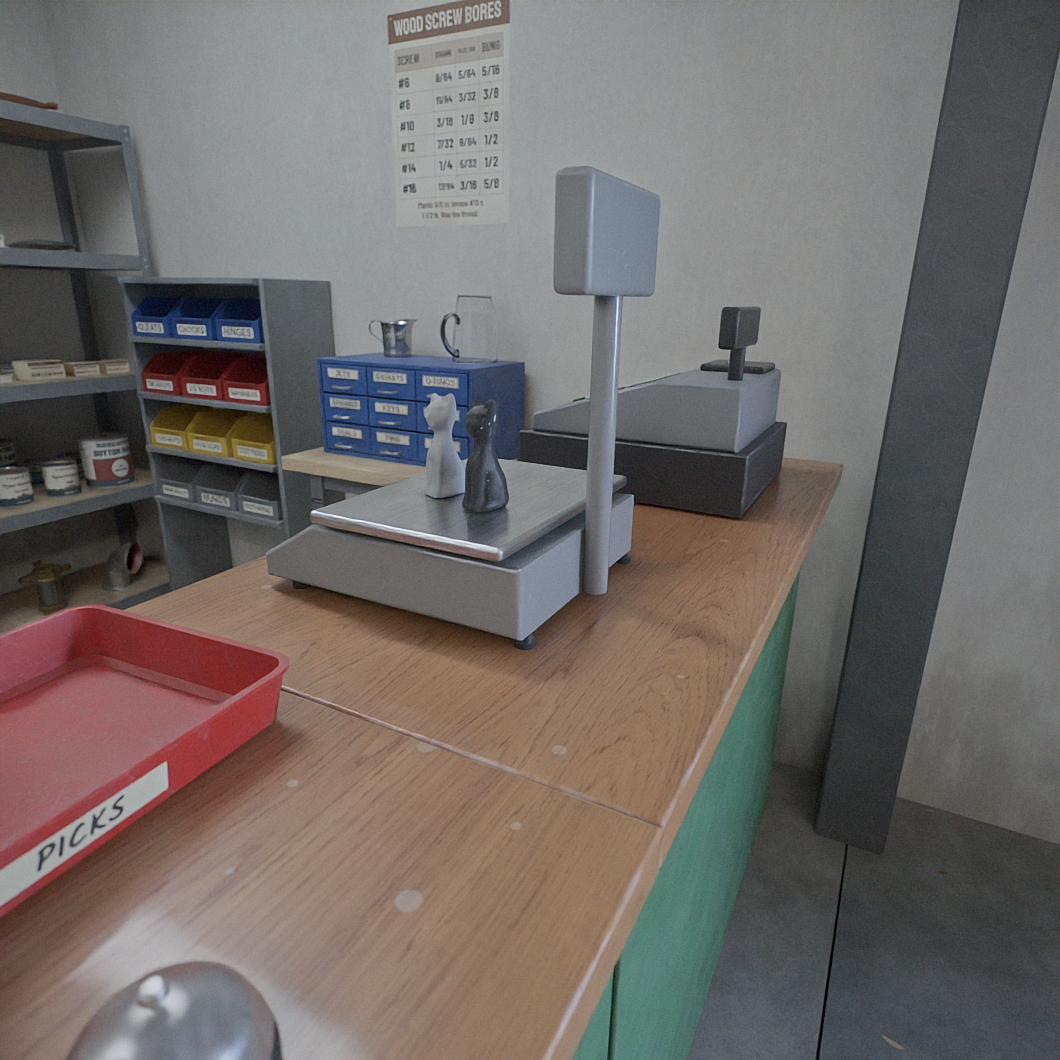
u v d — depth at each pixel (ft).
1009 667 5.534
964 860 5.542
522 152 6.214
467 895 1.276
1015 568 5.325
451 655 2.127
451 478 2.525
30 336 8.927
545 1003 1.084
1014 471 5.155
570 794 1.553
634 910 1.338
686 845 2.562
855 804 5.551
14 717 1.763
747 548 3.095
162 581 9.579
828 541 5.914
